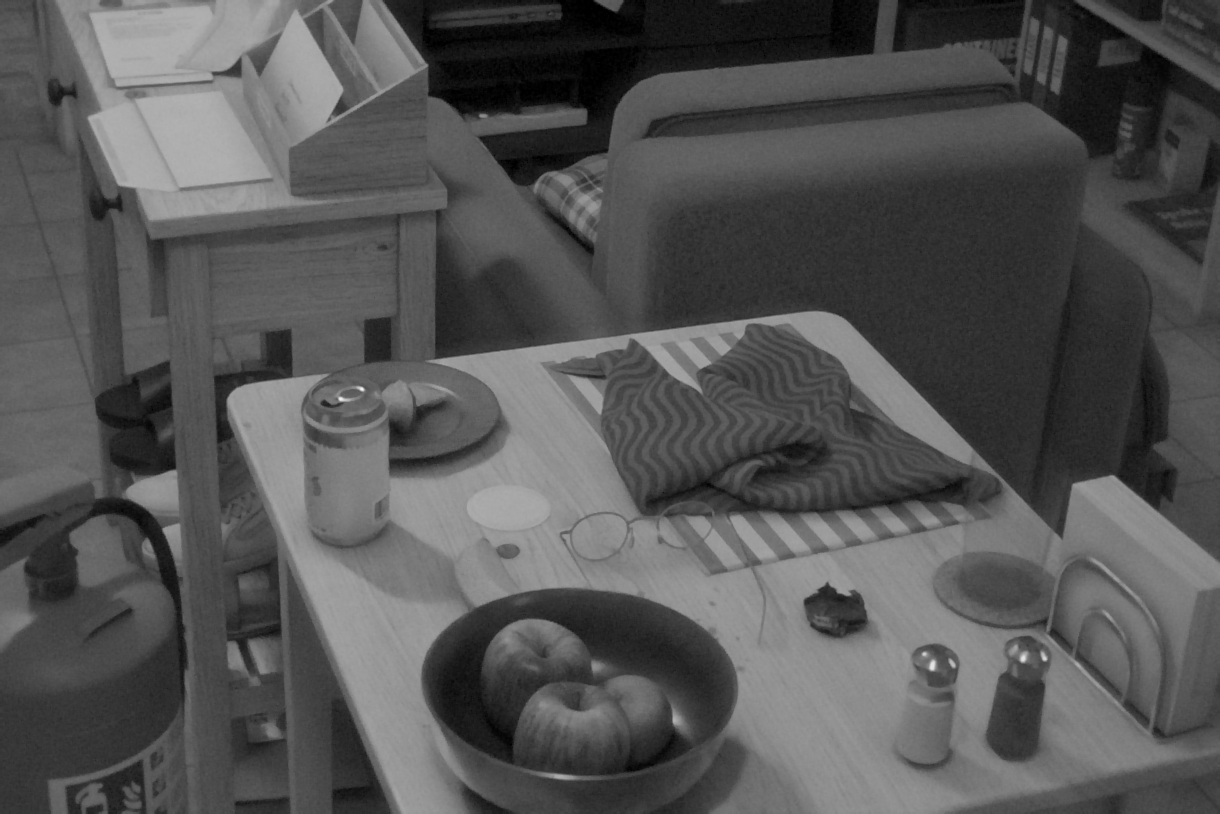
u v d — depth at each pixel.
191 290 2.099
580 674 1.417
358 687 1.508
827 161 2.288
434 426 1.822
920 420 1.882
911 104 2.414
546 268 2.433
